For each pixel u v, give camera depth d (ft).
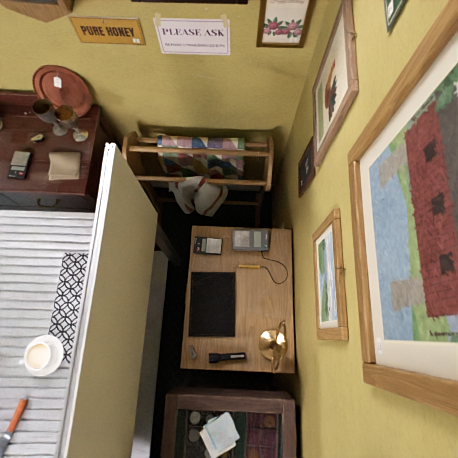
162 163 6.164
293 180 5.220
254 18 3.803
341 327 2.571
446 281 1.383
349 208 2.637
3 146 5.056
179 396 4.038
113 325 3.179
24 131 5.131
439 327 1.419
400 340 1.736
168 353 6.965
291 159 5.505
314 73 4.109
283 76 4.599
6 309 4.476
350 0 2.798
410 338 1.641
